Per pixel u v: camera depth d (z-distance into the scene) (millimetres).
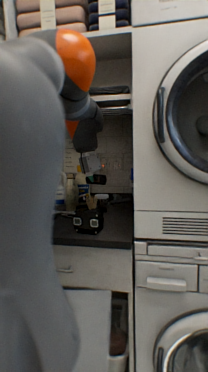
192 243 853
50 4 1127
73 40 604
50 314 326
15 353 286
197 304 859
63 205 1438
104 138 1456
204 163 756
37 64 431
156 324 902
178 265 850
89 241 896
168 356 860
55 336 324
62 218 1178
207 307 853
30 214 290
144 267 877
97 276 926
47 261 338
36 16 1150
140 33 775
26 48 423
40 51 440
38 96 272
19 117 259
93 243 894
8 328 279
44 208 309
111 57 1335
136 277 889
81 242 903
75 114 840
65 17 1126
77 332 386
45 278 329
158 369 826
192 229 828
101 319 438
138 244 874
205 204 806
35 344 300
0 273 279
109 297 502
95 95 1194
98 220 923
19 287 293
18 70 263
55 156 304
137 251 878
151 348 920
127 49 1231
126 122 1416
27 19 1160
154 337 911
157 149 814
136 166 836
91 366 344
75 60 612
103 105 1234
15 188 271
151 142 815
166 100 743
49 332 317
